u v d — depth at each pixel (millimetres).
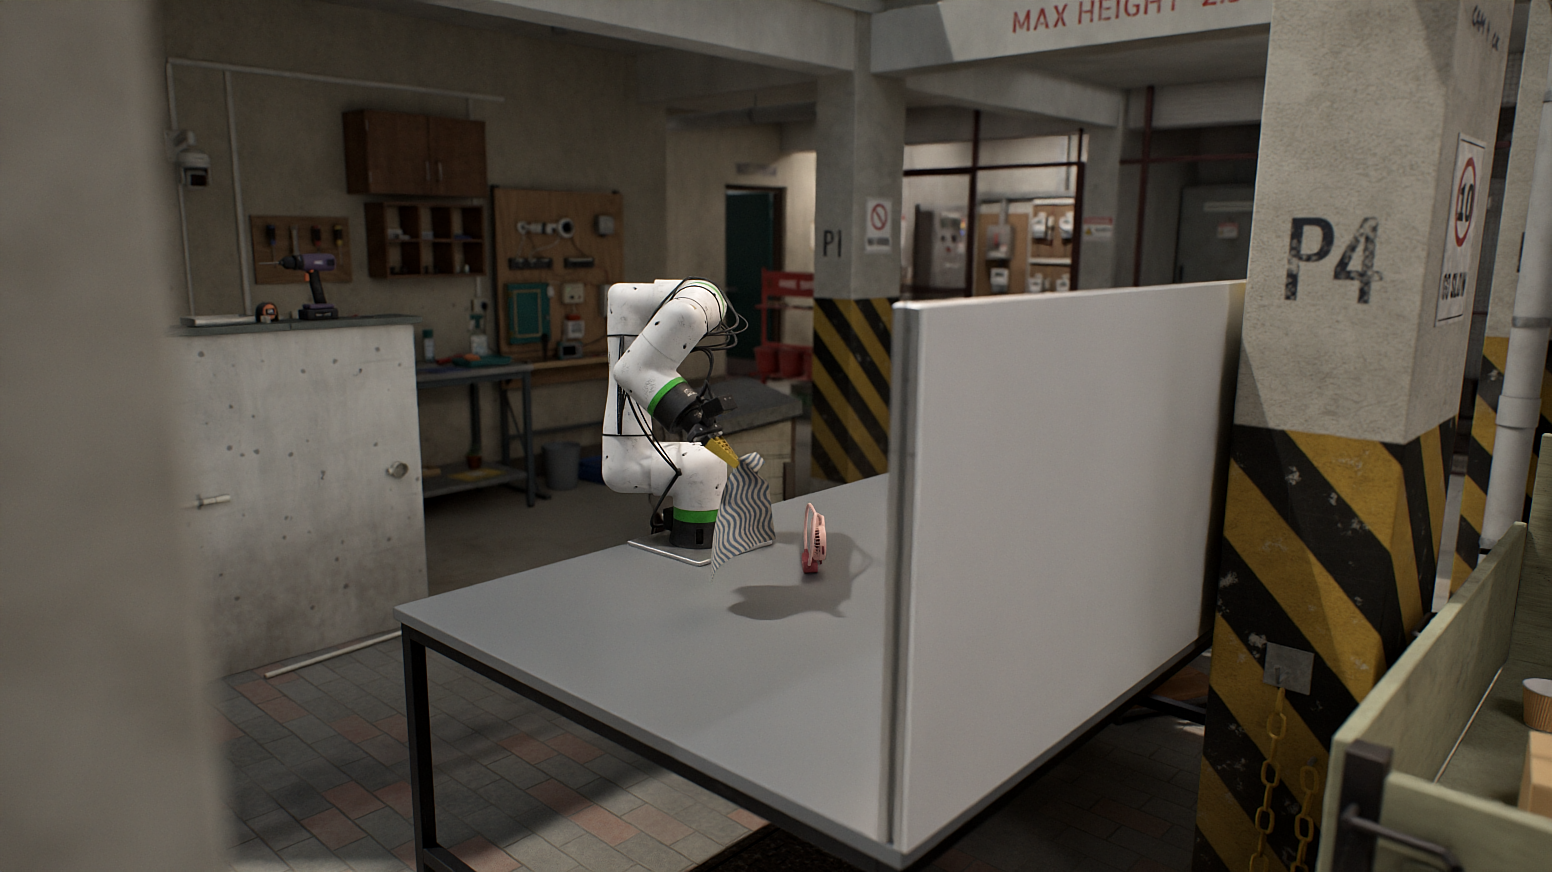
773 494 4527
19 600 319
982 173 10893
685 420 2130
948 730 1356
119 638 341
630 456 2545
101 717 340
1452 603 1790
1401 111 1672
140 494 340
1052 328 1420
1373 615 1800
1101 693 1719
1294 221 1801
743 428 4380
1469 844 1157
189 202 4978
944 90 6382
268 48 5145
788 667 1887
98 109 317
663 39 4651
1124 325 1592
